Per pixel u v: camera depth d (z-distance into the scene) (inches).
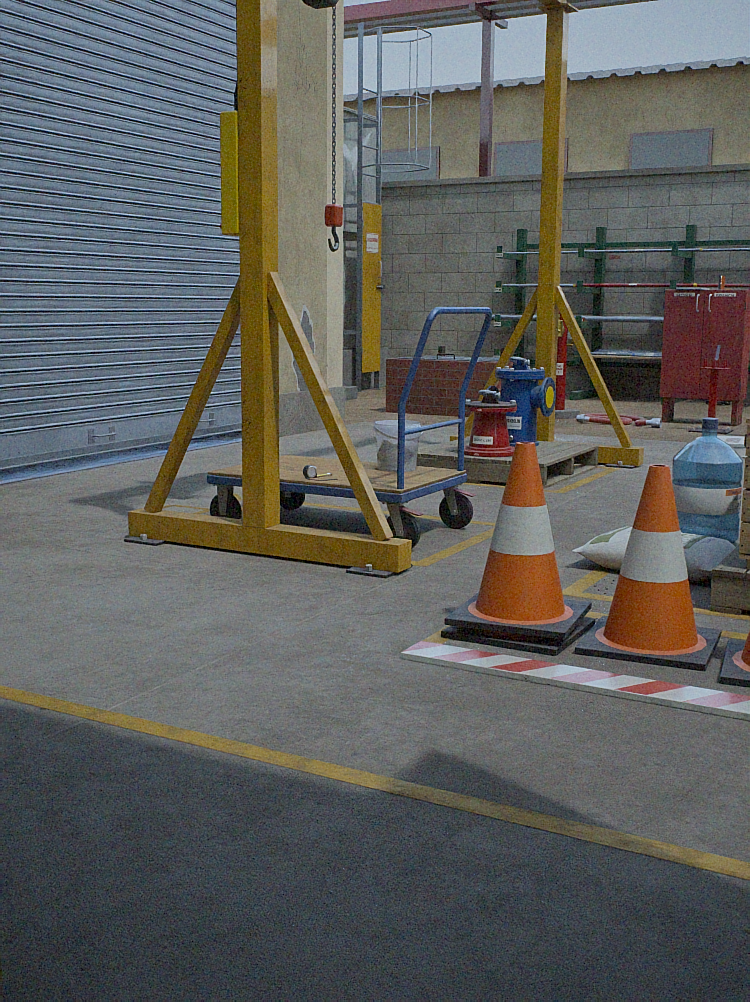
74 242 236.87
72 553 162.45
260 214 152.48
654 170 431.07
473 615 122.63
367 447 284.65
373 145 475.30
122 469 244.07
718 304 337.10
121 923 65.92
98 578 147.92
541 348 259.26
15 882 70.47
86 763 88.69
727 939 64.75
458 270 477.84
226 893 69.35
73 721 97.53
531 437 246.53
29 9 220.55
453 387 363.78
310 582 146.69
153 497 170.36
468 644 120.50
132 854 74.15
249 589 142.87
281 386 304.62
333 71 168.47
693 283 429.30
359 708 101.21
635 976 61.11
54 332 234.26
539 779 86.37
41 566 154.35
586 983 60.44
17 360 225.93
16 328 224.70
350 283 466.99
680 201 429.21
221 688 106.16
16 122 220.32
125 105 247.10
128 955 62.70
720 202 422.19
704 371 342.07
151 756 90.16
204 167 273.06
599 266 442.56
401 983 60.31
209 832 77.31
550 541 122.03
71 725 96.65
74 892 69.33
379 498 164.03
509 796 83.35
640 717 99.54
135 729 95.69
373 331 467.89
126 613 131.43
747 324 338.91
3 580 146.46
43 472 238.91
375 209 460.09
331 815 80.03
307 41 300.68
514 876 71.69
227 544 163.55
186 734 94.68
